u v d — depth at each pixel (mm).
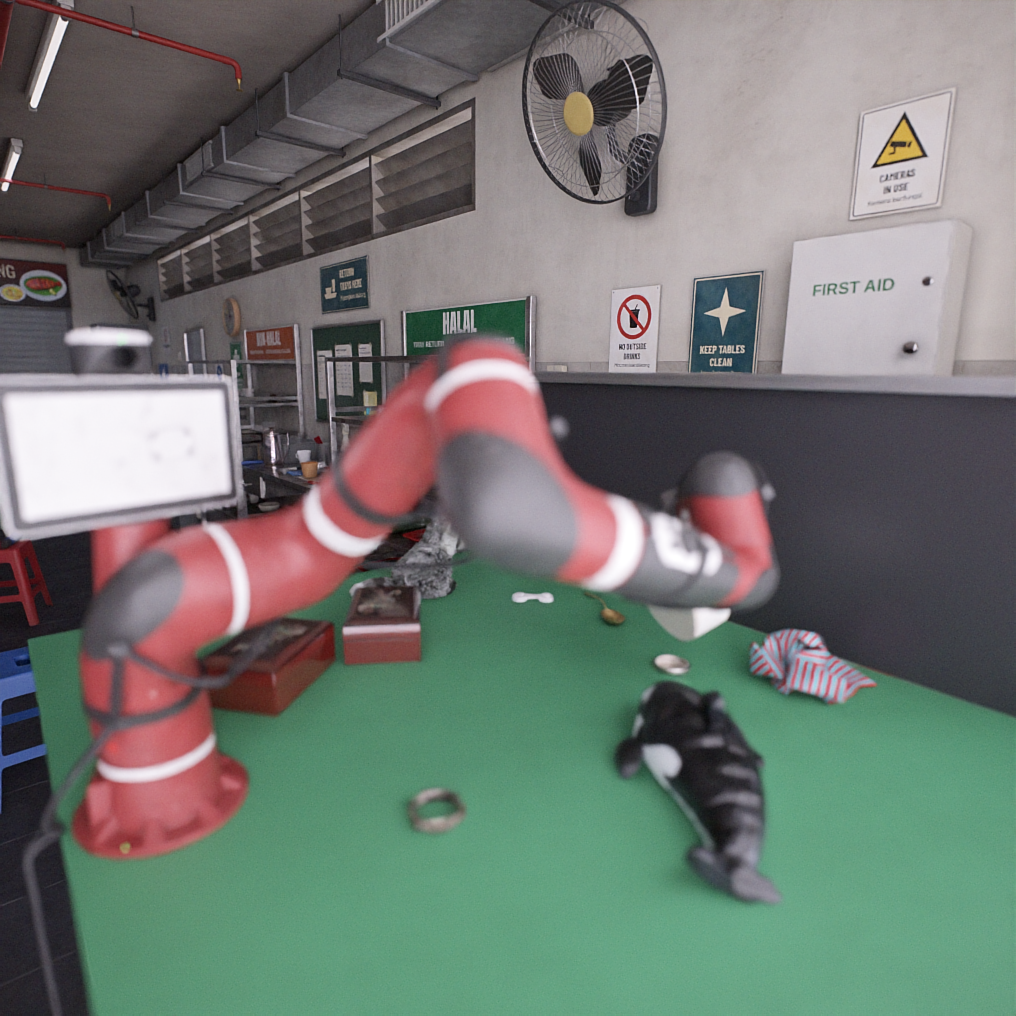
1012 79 1397
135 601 684
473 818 835
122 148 4039
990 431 1065
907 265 1468
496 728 1047
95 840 770
